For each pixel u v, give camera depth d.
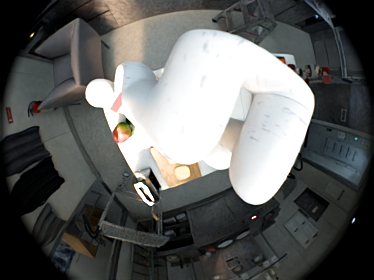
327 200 0.995
